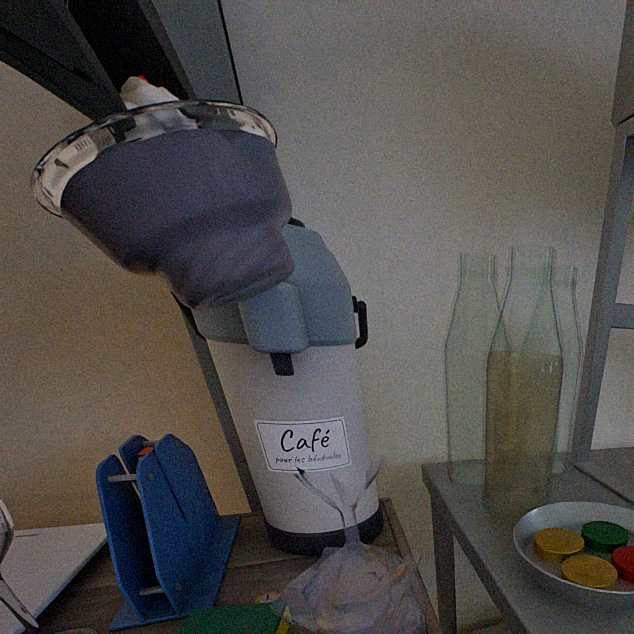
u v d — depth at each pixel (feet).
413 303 1.936
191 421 1.813
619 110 1.422
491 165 1.785
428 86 1.574
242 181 0.608
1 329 1.458
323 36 1.397
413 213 1.758
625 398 2.737
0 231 1.342
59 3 0.499
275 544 1.595
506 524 1.510
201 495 1.605
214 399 1.667
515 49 1.619
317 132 1.507
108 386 1.648
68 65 0.515
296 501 1.449
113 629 1.182
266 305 0.988
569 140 1.853
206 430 1.852
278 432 1.307
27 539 1.458
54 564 1.344
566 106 1.782
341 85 1.473
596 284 1.715
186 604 1.281
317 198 1.600
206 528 1.590
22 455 1.659
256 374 1.209
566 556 1.267
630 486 1.926
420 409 2.214
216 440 1.887
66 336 1.529
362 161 1.602
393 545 1.696
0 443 1.614
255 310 0.984
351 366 1.379
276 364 1.088
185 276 0.656
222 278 0.664
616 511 1.491
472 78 1.614
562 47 1.674
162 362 1.669
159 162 0.544
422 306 1.960
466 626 3.288
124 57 0.713
